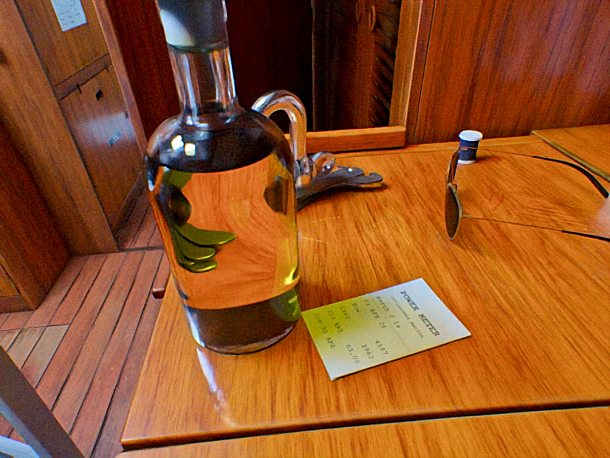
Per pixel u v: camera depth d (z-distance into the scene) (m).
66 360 1.185
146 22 0.512
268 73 0.908
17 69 1.196
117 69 0.493
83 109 1.523
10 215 1.272
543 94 0.514
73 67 1.480
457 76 0.490
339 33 0.965
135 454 0.206
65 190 1.434
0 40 1.150
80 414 1.043
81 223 1.520
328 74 1.188
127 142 1.929
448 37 0.463
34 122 1.288
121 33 0.475
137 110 0.520
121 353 1.196
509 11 0.454
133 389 1.094
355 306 0.283
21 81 1.215
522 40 0.473
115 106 1.826
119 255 1.598
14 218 1.288
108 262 1.563
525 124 0.536
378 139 0.498
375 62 0.664
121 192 1.806
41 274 1.401
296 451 0.203
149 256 1.585
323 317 0.276
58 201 1.458
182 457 0.204
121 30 0.474
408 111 0.511
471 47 0.472
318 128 1.370
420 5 0.443
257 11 0.810
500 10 0.452
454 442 0.205
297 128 0.355
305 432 0.212
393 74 0.564
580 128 0.536
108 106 1.750
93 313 1.338
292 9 0.996
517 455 0.199
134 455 0.206
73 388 1.107
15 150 1.323
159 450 0.207
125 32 0.480
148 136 0.543
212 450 0.206
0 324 1.317
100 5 0.453
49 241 1.461
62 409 1.057
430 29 0.458
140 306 1.356
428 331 0.262
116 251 1.610
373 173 0.427
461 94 0.504
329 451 0.203
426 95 0.501
